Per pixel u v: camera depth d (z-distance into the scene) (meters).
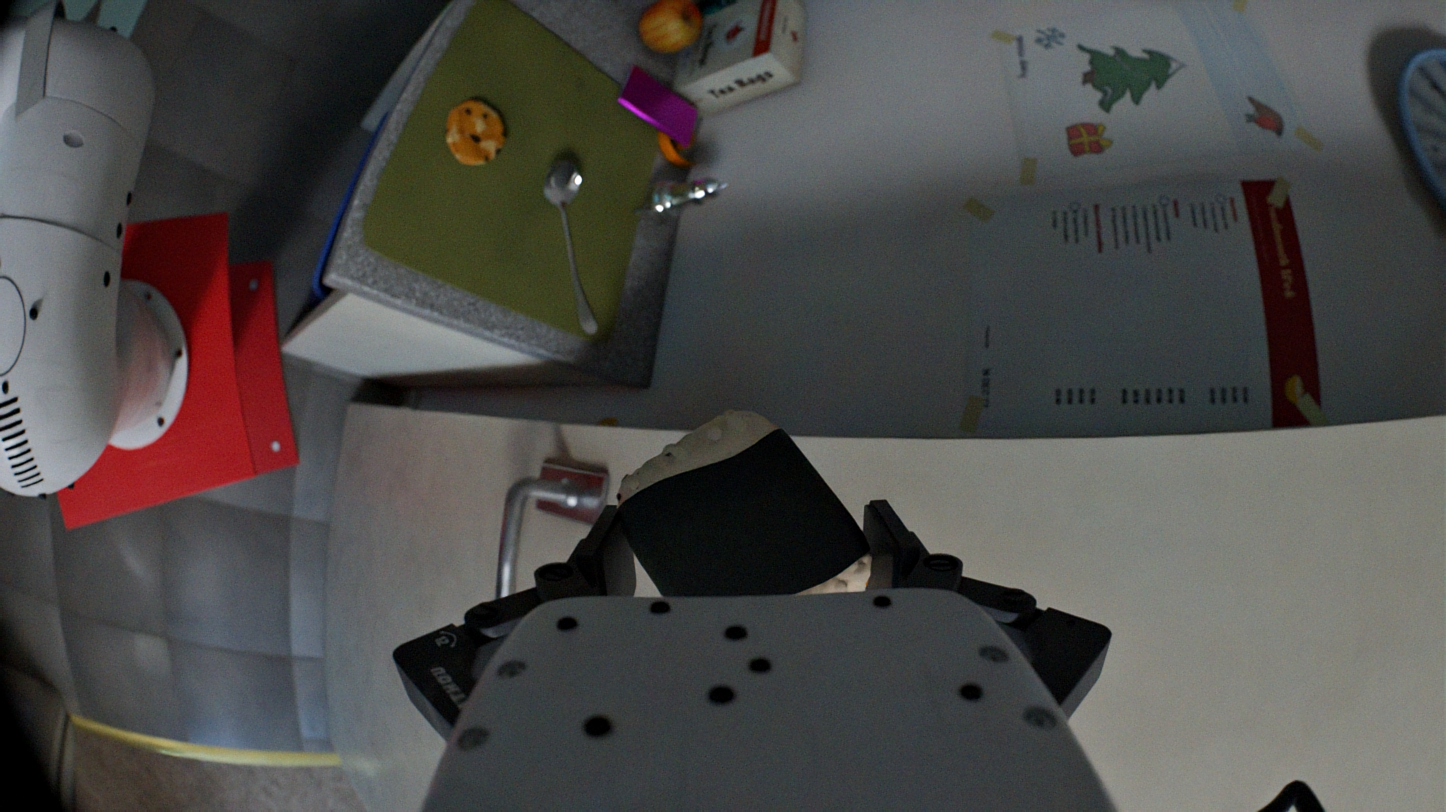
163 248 0.199
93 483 0.126
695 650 0.082
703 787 0.050
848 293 0.518
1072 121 0.441
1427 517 0.128
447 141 0.388
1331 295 0.289
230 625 0.577
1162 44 0.406
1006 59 0.494
